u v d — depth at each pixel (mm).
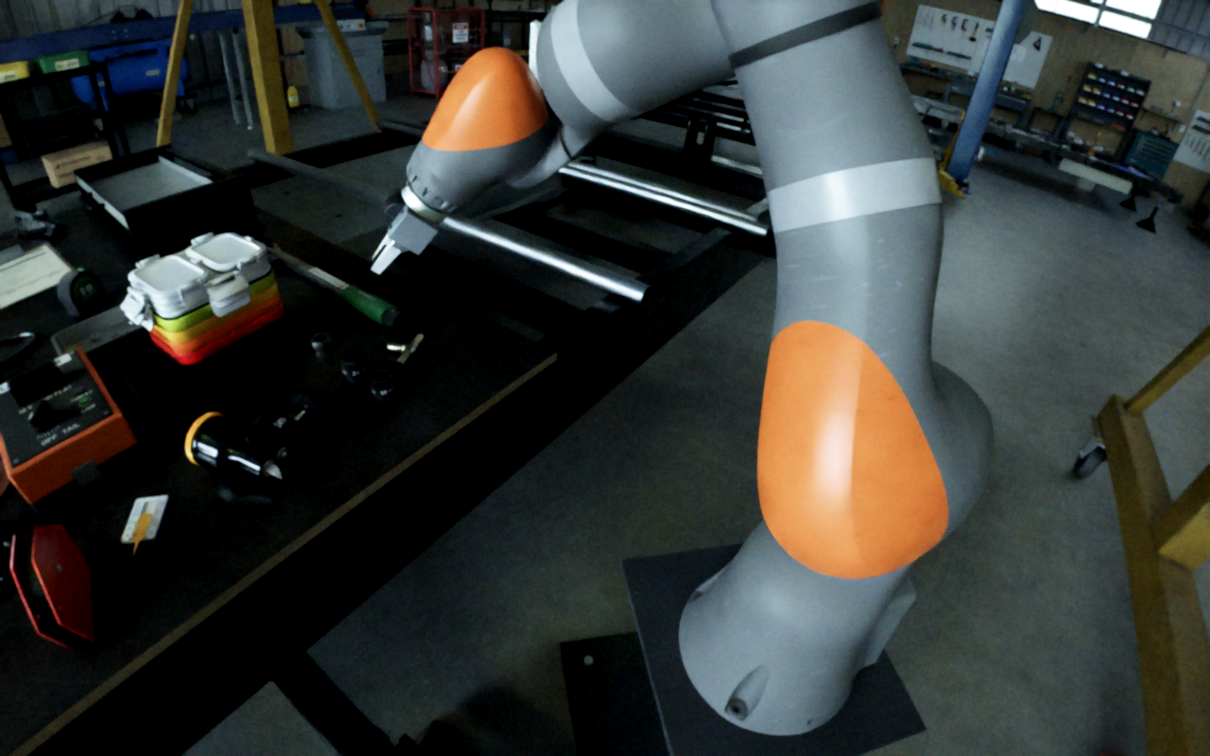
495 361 812
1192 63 6163
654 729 907
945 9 8045
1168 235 5033
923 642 1079
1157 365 2279
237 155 3597
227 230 1103
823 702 554
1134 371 2192
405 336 845
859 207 349
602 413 1623
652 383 1763
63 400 532
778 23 313
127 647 407
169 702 466
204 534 518
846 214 354
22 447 467
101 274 944
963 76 8406
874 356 348
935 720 935
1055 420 1799
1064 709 938
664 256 1499
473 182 634
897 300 347
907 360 346
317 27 4466
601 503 1349
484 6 7939
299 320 859
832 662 516
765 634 524
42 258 981
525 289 1284
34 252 1003
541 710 930
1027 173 6347
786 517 388
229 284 639
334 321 864
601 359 1020
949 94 8706
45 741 349
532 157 631
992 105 4252
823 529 364
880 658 651
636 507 1348
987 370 2037
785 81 335
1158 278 3527
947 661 1041
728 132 2251
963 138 4457
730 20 335
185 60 4593
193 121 4598
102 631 413
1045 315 2568
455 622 1055
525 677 979
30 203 2228
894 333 347
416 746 553
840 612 487
